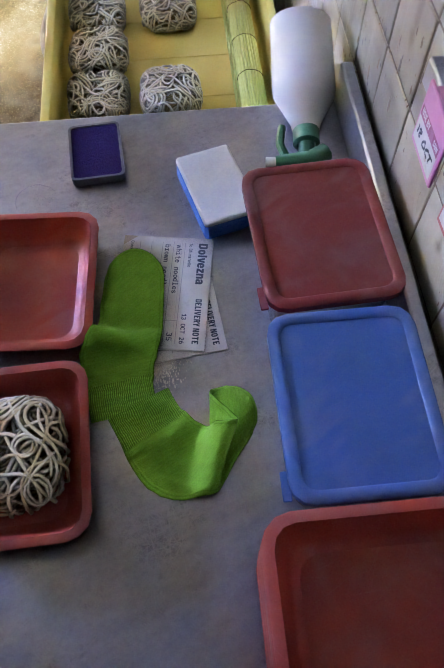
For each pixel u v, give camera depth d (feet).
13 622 1.772
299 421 1.789
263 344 2.193
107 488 1.953
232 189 2.397
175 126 2.707
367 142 2.385
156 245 2.384
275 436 2.031
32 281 2.311
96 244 2.278
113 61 3.673
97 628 1.763
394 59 2.200
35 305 2.261
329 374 1.859
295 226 2.124
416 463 1.727
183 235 2.424
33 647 1.741
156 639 1.749
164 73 3.590
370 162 2.338
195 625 1.765
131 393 2.095
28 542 1.776
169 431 2.012
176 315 2.235
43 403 1.955
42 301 2.269
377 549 1.520
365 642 1.423
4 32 7.081
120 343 2.116
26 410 1.925
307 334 1.924
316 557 1.513
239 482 1.959
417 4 1.951
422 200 2.052
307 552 1.515
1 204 2.505
